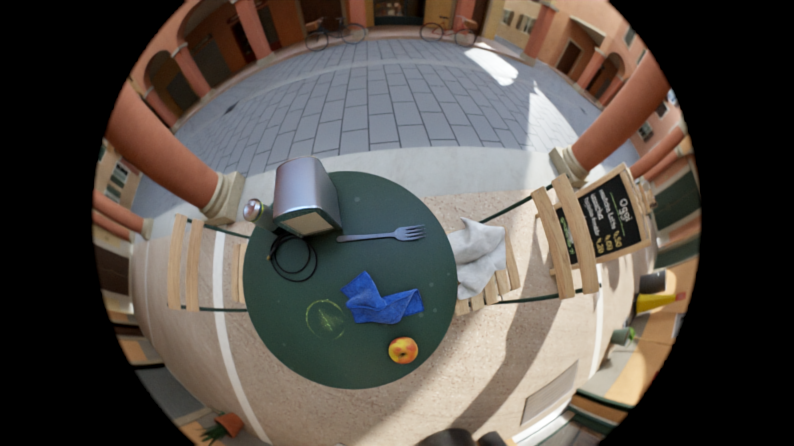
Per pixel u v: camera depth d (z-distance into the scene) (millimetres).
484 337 895
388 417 662
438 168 1334
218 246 1066
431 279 366
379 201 430
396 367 293
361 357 300
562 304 923
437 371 819
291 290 348
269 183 1288
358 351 305
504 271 625
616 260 1001
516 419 522
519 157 1429
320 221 338
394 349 269
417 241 396
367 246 391
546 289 986
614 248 488
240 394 543
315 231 376
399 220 413
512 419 534
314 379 267
